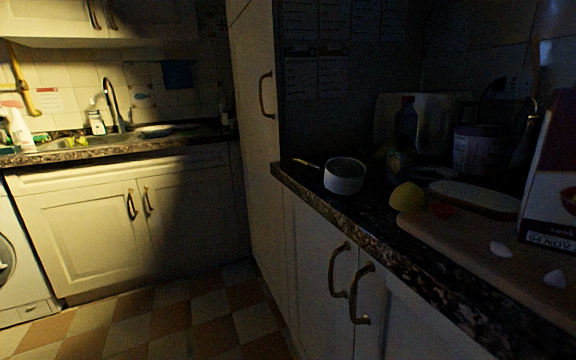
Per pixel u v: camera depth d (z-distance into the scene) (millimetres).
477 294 264
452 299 271
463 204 404
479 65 753
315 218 644
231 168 1499
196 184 1452
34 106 1520
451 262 312
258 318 1299
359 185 516
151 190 1362
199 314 1342
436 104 643
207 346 1169
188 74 1726
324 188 565
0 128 1412
